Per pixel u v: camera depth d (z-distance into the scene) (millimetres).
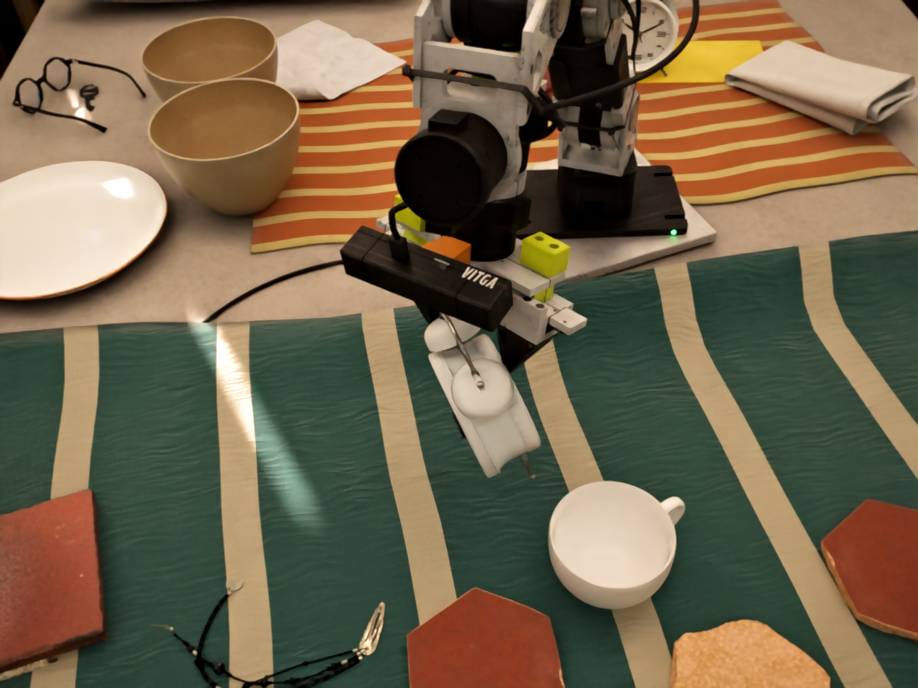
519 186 665
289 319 1032
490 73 581
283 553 829
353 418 935
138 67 1462
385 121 1325
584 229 1100
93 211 1192
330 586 804
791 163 1219
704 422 917
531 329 674
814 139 1256
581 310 987
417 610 785
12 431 939
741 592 787
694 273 1002
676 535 828
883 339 987
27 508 849
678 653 737
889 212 1145
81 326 1004
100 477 895
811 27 1479
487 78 638
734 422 916
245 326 1018
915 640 750
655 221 1106
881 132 1261
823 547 802
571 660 749
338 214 1176
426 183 580
